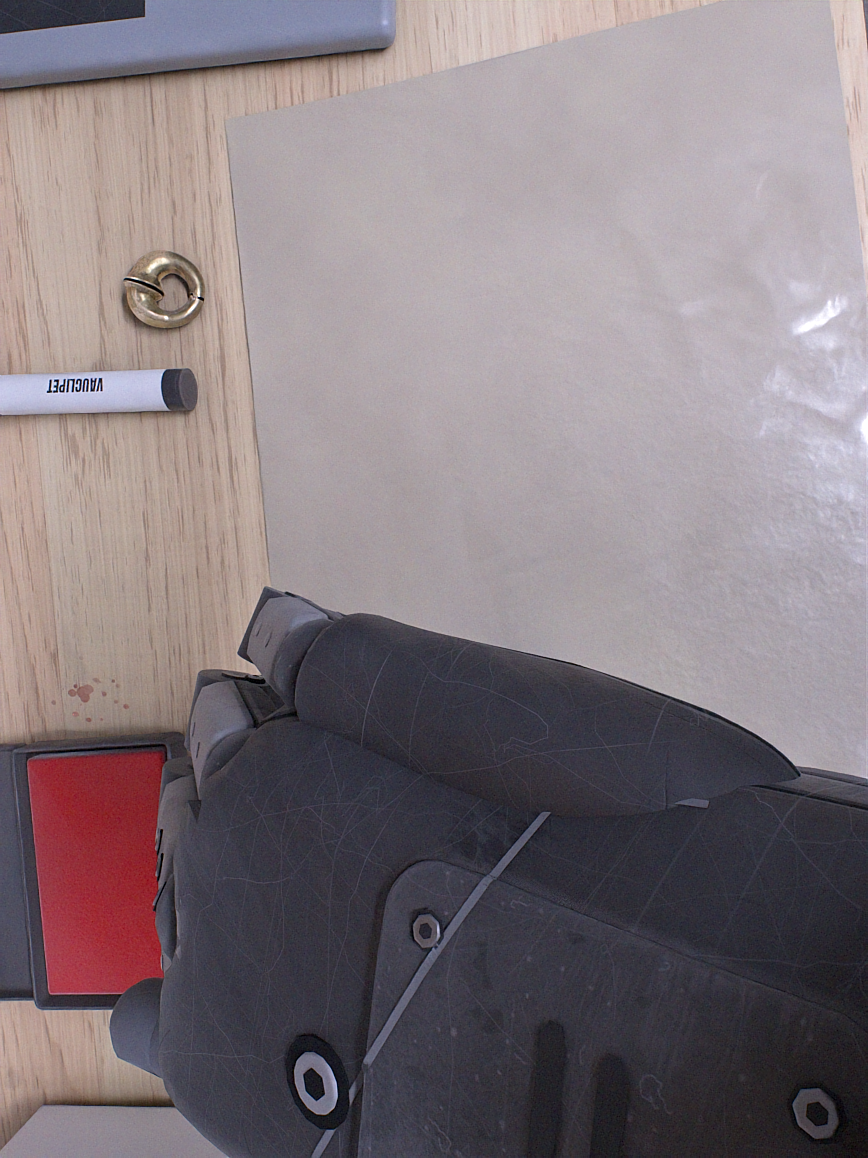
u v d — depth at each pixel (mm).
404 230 316
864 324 287
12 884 345
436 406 314
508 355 309
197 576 333
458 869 70
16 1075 349
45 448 344
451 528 314
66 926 329
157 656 336
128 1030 128
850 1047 50
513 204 308
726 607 296
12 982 346
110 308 339
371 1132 70
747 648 295
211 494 332
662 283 299
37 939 333
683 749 70
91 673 341
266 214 325
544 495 307
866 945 55
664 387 299
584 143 304
